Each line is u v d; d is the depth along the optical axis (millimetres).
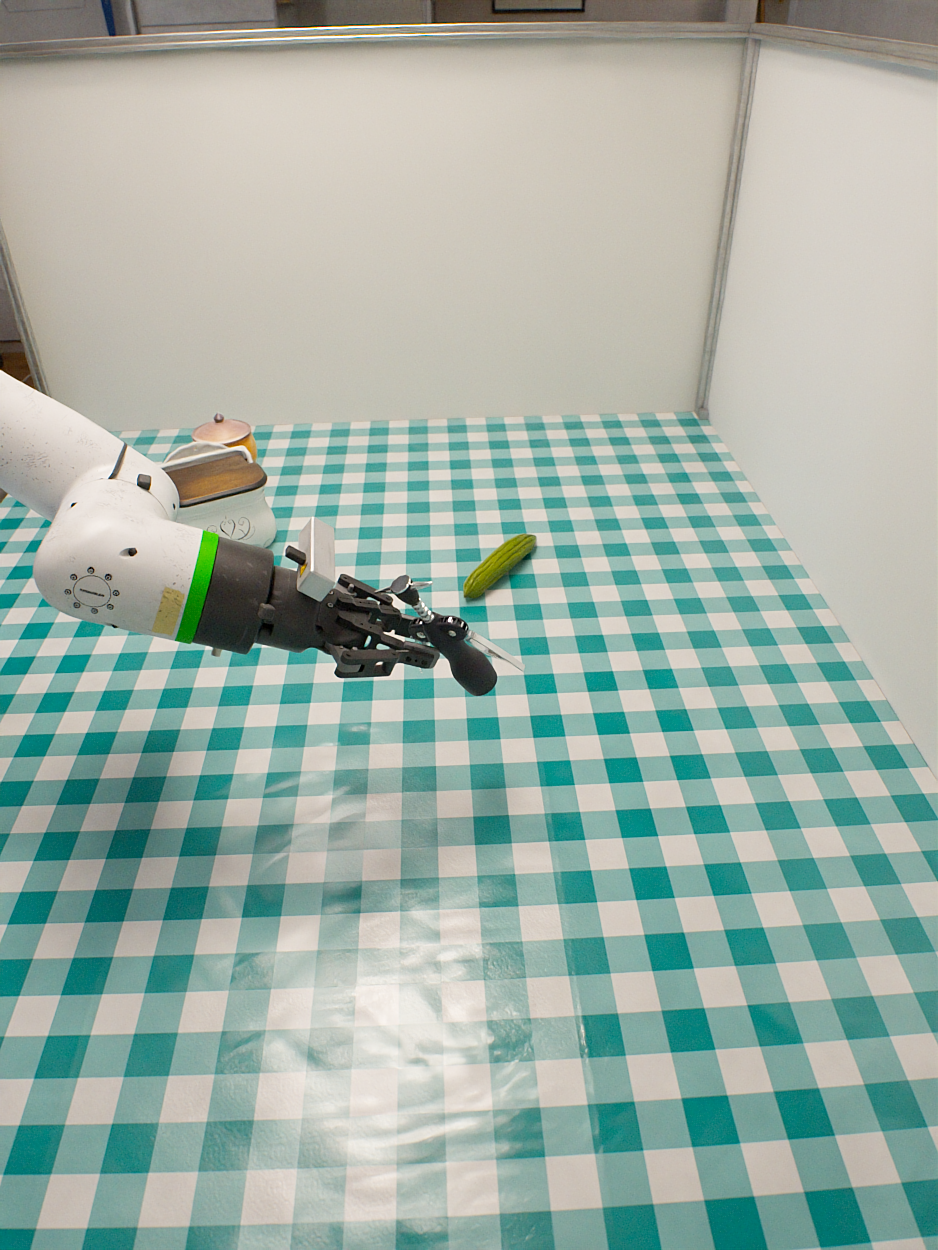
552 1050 717
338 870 867
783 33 1204
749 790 942
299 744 1009
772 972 769
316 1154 653
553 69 1367
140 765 985
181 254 1514
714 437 1645
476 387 1690
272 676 1106
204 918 823
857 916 813
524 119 1409
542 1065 707
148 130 1392
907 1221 605
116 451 823
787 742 999
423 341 1630
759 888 841
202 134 1400
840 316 1129
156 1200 627
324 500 1469
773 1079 693
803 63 1188
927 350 929
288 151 1423
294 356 1636
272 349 1626
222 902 837
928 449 938
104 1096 688
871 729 1013
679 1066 704
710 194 1491
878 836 888
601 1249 599
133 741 1016
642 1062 707
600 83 1381
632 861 870
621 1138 659
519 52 1350
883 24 2335
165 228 1486
